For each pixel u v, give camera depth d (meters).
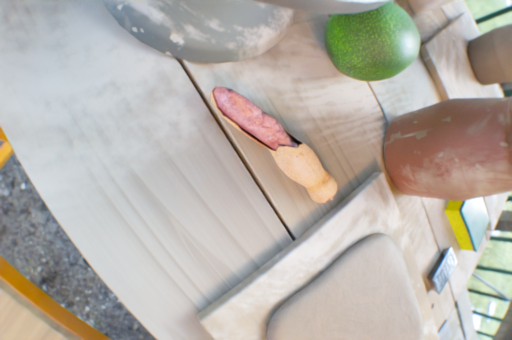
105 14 0.154
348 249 0.205
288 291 0.186
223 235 0.182
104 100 0.154
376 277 0.212
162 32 0.154
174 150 0.171
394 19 0.167
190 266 0.172
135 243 0.158
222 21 0.165
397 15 0.168
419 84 0.280
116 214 0.155
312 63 0.218
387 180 0.248
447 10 0.336
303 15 0.217
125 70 0.159
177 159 0.172
